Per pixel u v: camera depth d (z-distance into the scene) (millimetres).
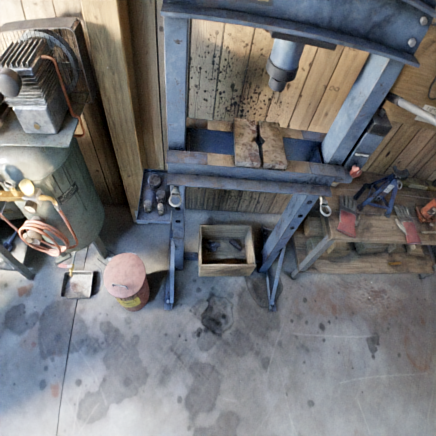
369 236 1426
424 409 1574
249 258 1713
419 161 1660
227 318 1732
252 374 1592
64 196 1162
